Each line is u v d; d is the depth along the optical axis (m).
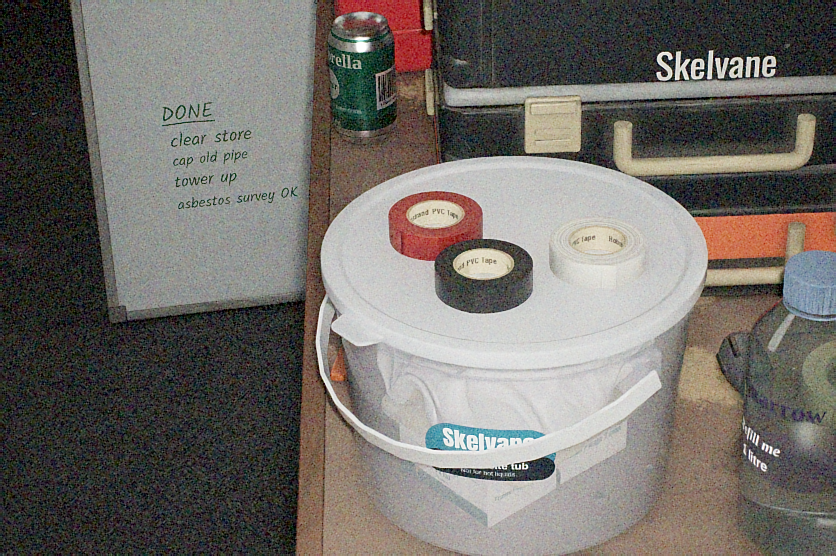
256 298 3.413
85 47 3.210
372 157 1.880
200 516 2.915
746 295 1.644
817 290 1.244
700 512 1.392
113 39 3.216
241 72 3.273
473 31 1.501
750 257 1.619
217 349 3.310
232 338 3.339
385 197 1.420
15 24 4.531
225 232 3.364
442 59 1.523
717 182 1.580
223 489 2.971
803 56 1.522
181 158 3.306
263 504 2.937
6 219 3.723
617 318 1.270
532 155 1.561
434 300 1.295
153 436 3.096
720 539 1.365
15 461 3.048
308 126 3.325
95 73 3.230
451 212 1.374
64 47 4.411
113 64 3.230
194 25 3.231
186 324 3.382
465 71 1.517
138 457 3.048
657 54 1.517
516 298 1.281
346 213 1.396
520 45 1.509
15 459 3.052
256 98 3.293
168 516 2.917
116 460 3.043
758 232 1.606
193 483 2.986
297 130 3.324
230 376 3.238
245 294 3.410
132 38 3.221
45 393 3.209
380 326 1.265
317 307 1.645
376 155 1.883
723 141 1.560
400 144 1.902
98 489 2.979
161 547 2.854
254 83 3.283
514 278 1.280
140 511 2.930
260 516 2.912
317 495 1.421
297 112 3.313
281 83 3.291
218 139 3.305
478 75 1.521
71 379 3.243
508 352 1.234
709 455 1.451
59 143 3.996
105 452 3.062
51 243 3.639
